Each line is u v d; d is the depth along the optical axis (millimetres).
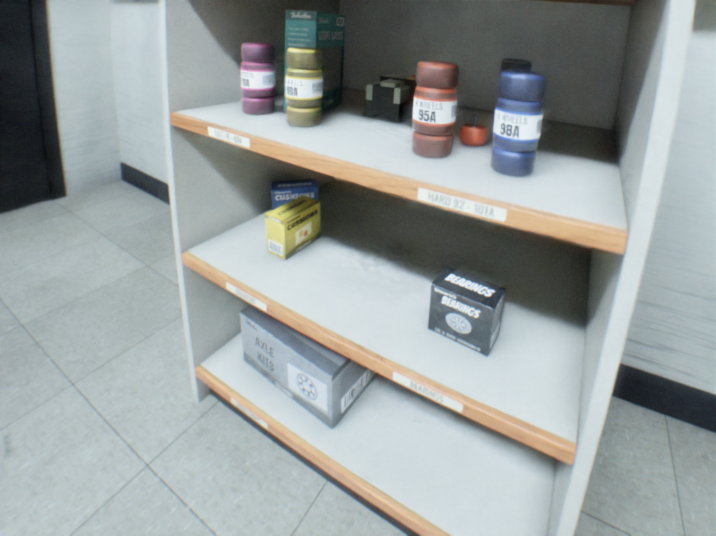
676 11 278
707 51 643
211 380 654
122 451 585
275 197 752
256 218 780
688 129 671
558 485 460
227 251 653
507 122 426
